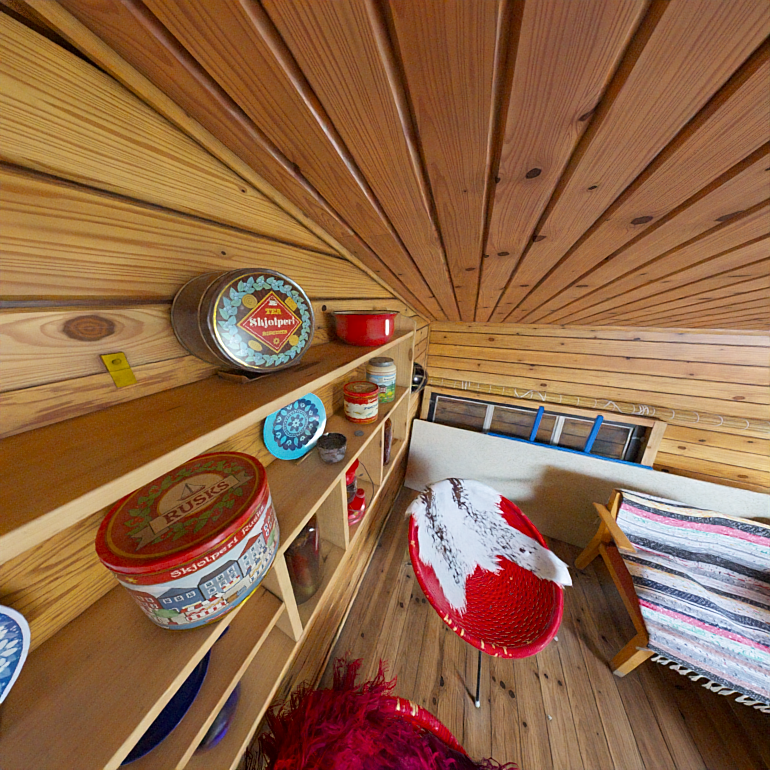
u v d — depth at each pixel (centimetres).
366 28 18.2
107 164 22.6
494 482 167.6
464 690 96.4
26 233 19.3
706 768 79.8
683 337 130.9
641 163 28.1
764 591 97.2
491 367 182.2
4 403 19.4
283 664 39.3
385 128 26.4
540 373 168.8
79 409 23.3
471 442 170.5
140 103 23.9
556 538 155.3
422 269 71.2
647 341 138.6
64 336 22.0
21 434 20.2
